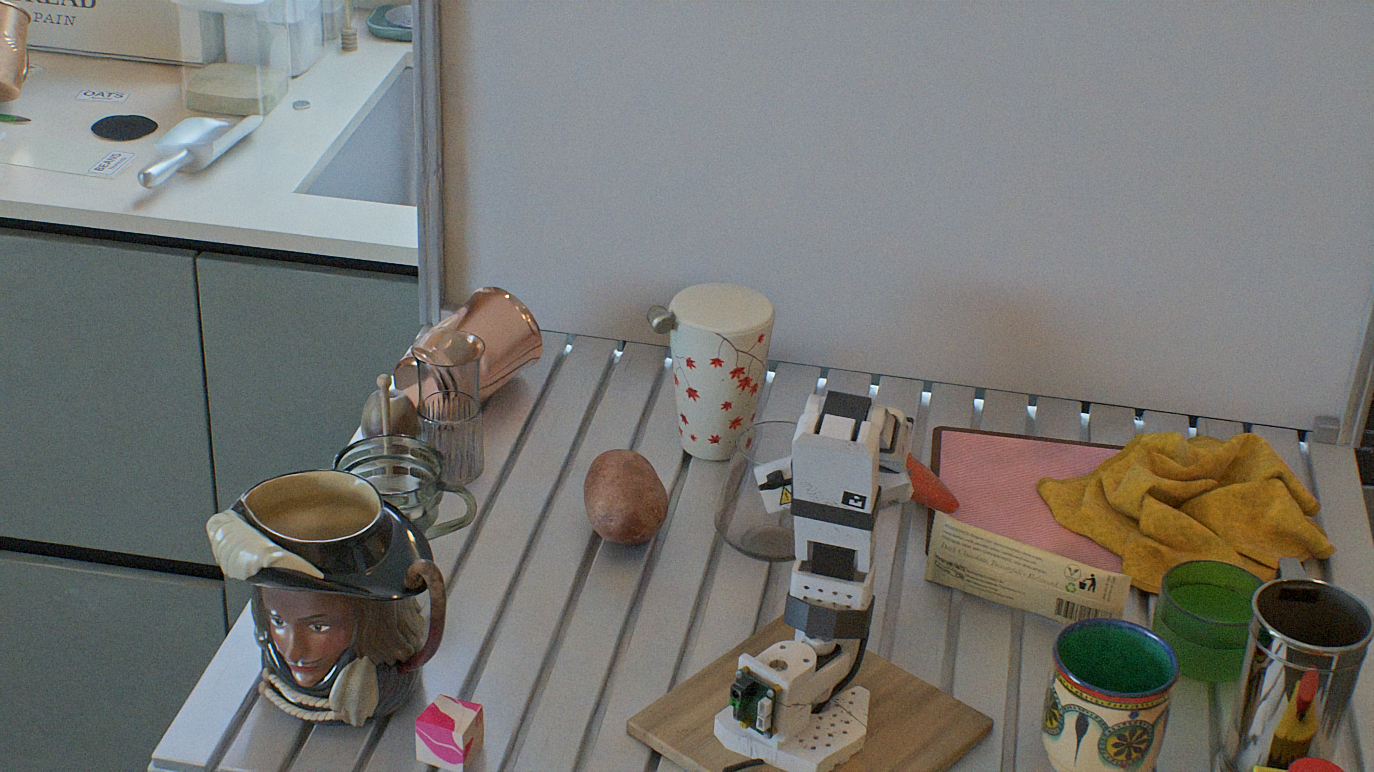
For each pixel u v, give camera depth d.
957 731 1.388
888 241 1.771
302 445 2.115
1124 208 1.715
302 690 1.370
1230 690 1.461
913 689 1.426
